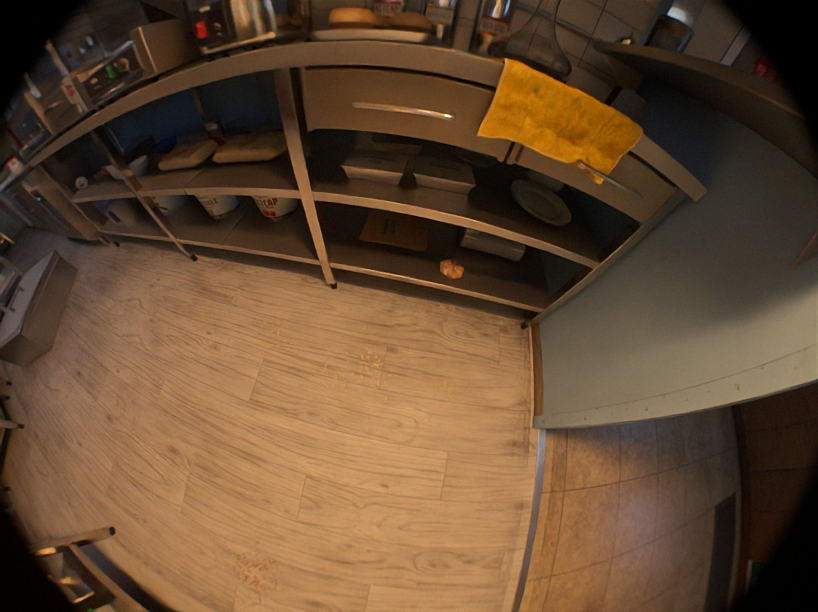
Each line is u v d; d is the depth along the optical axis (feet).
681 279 1.056
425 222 3.196
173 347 2.558
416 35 0.779
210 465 1.964
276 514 1.857
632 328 1.509
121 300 2.719
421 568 1.723
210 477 1.893
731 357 0.612
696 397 0.789
